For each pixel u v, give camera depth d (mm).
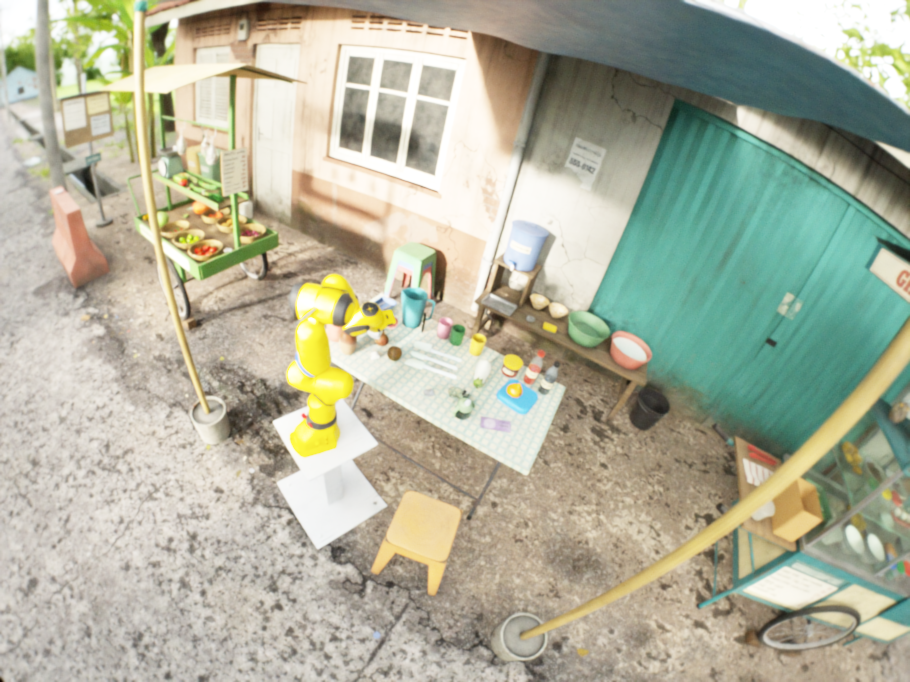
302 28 2814
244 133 3833
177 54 3752
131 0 3217
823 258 1878
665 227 2416
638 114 2089
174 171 2440
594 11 470
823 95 374
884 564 987
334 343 1778
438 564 1355
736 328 2454
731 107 1765
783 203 1912
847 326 1951
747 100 975
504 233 2991
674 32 427
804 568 1131
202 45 3464
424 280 3601
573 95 2225
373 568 1557
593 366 3241
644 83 1967
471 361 1899
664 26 415
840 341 2015
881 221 1520
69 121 2413
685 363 2807
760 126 1722
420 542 1385
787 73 389
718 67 567
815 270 1944
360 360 1729
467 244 3196
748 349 2469
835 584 1065
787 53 305
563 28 682
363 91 2999
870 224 1587
